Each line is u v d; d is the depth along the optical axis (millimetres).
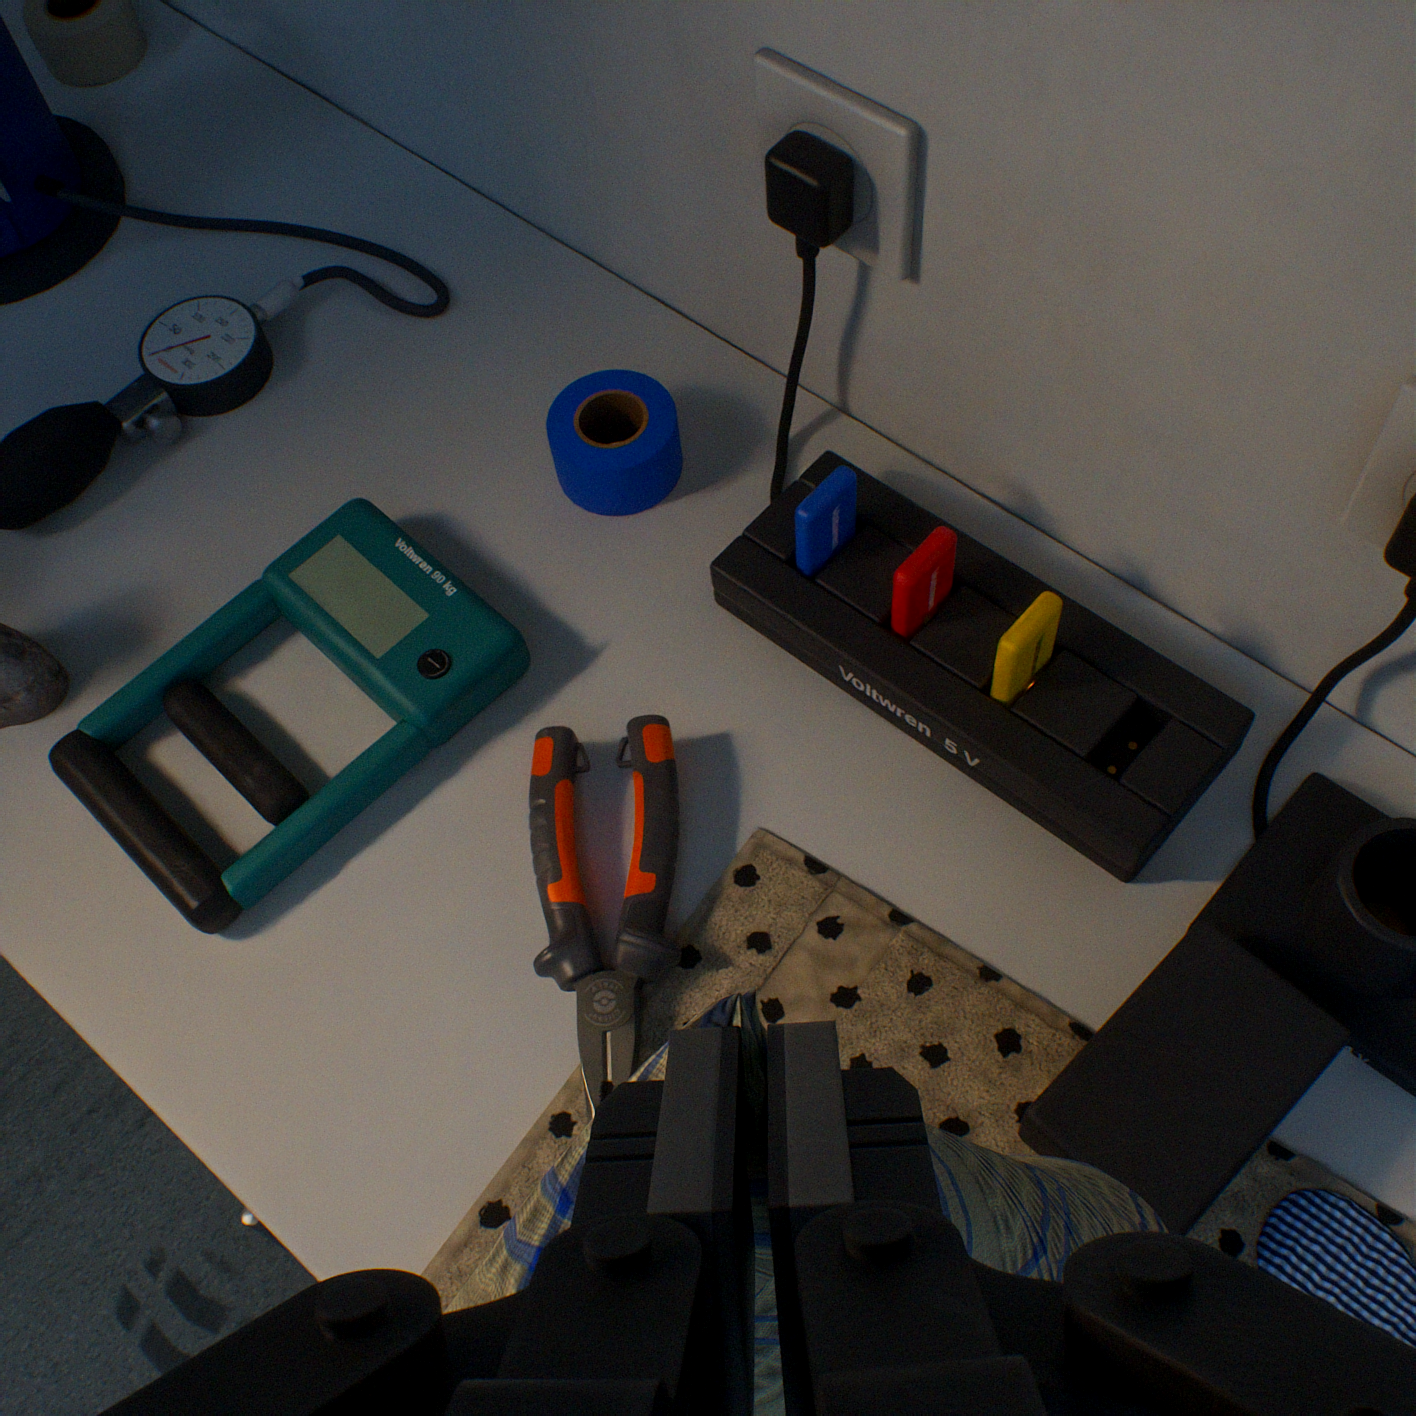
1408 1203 618
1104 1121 607
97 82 1011
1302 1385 95
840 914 692
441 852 728
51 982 713
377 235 926
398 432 852
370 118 971
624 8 723
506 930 706
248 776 726
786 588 741
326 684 777
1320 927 643
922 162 660
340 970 704
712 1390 116
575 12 751
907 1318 105
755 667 761
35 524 842
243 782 726
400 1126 667
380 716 766
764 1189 149
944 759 724
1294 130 525
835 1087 140
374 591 758
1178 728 688
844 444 822
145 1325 1497
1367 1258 602
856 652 721
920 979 675
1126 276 626
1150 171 580
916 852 707
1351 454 611
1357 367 578
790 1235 122
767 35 670
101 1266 1527
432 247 917
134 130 989
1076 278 646
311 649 788
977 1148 269
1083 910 687
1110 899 689
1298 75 510
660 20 712
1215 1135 601
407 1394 107
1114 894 690
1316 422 611
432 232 923
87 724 748
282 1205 655
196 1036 694
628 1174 137
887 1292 108
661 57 730
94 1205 1557
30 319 917
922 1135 139
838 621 730
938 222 679
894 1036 664
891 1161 135
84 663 796
